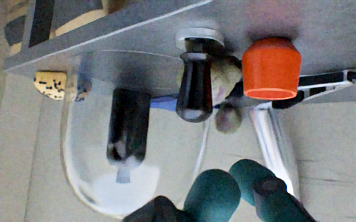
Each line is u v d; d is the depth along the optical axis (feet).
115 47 1.457
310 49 1.278
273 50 1.136
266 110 2.244
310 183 2.337
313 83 1.560
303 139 2.428
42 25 2.188
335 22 1.023
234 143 2.845
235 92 1.868
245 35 1.191
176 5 1.047
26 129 5.581
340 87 1.541
